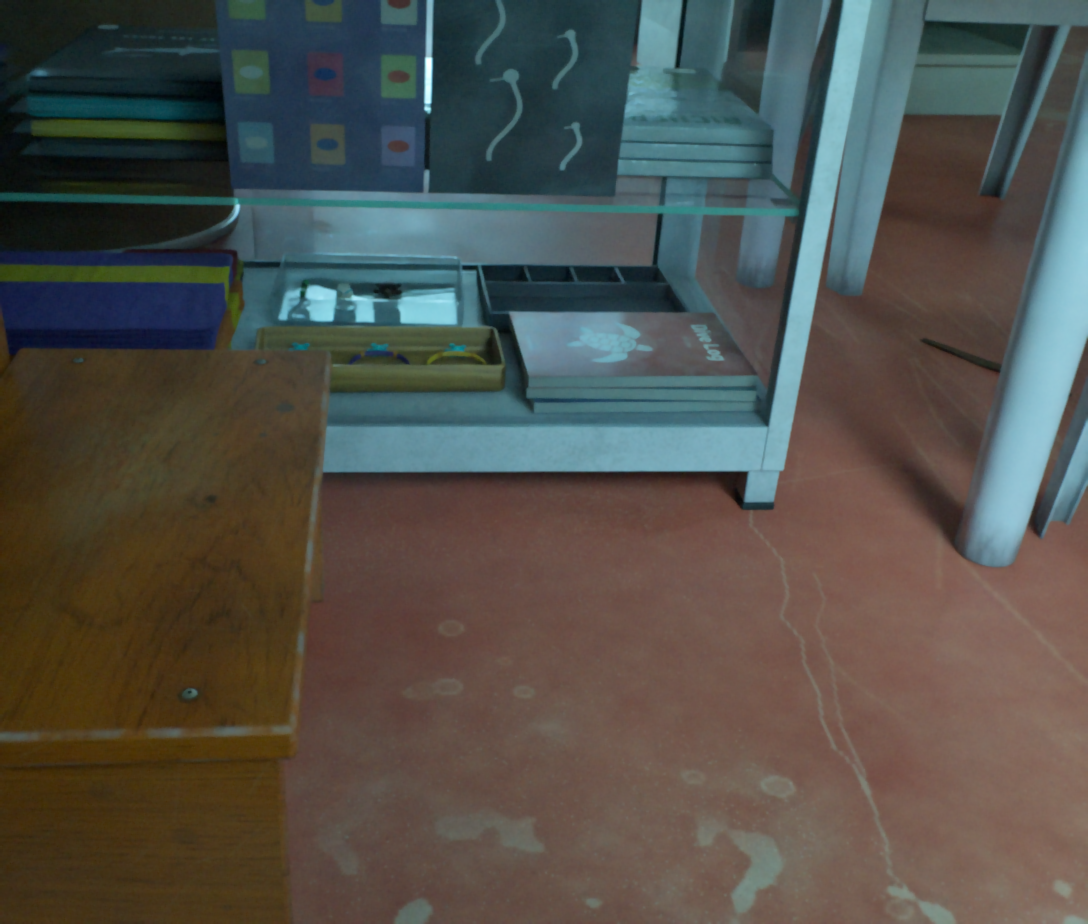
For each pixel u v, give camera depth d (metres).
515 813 0.776
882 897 0.730
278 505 0.697
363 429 1.044
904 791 0.811
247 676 0.562
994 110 2.726
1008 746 0.855
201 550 0.652
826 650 0.944
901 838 0.773
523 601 0.982
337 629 0.937
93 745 0.526
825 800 0.800
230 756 0.537
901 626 0.977
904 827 0.782
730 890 0.729
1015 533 1.044
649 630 0.955
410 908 0.705
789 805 0.794
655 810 0.784
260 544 0.660
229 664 0.569
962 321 1.584
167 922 0.607
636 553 1.053
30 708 0.536
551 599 0.986
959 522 1.127
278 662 0.572
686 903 0.719
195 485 0.713
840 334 1.523
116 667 0.563
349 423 1.048
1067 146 0.900
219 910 0.606
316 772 0.799
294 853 0.738
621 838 0.761
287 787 0.786
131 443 0.754
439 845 0.749
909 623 0.981
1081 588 1.039
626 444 1.076
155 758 0.533
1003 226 1.971
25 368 0.841
